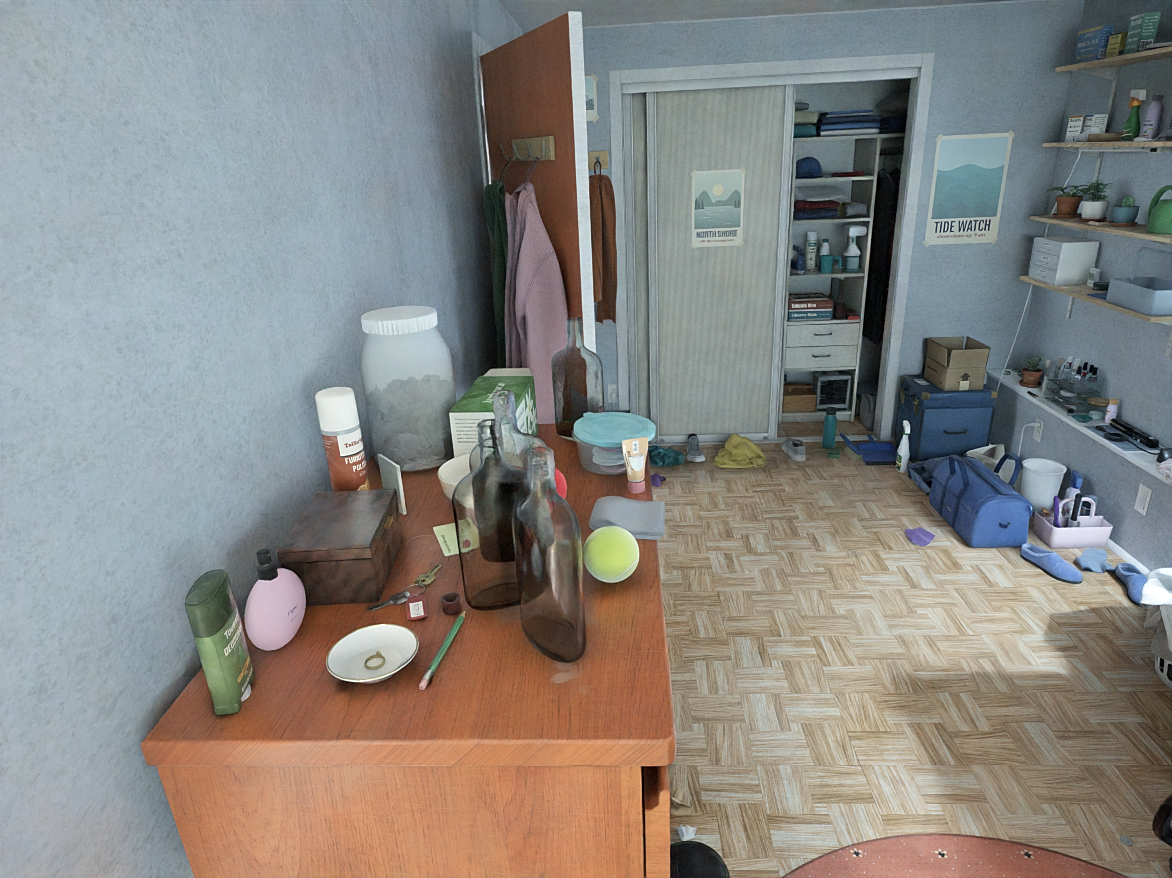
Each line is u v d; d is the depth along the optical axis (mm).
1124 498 3095
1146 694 2347
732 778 2113
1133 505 3041
